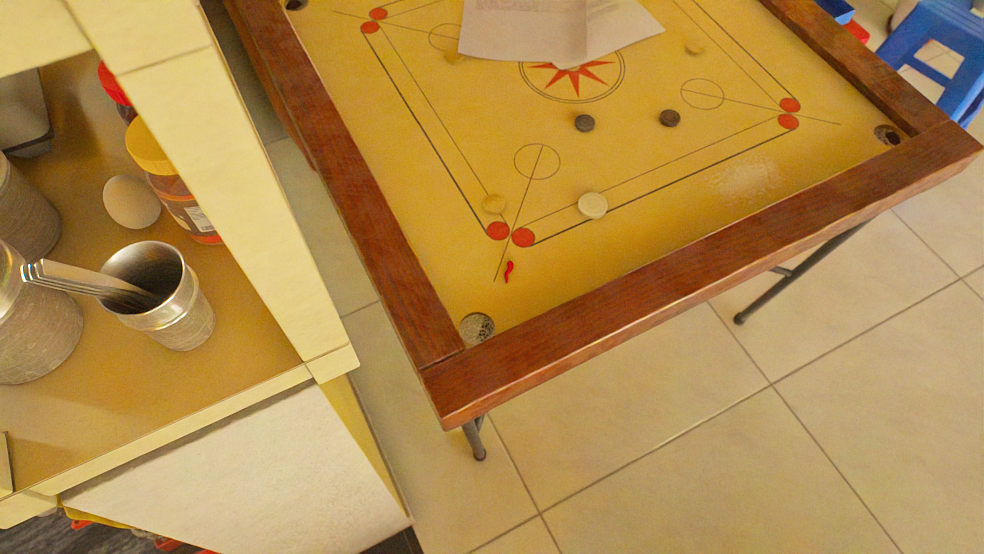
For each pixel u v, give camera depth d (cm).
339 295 152.2
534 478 131.1
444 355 74.1
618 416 137.8
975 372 143.4
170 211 52.7
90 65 67.7
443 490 129.8
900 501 129.3
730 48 103.1
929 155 89.7
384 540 125.0
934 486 130.8
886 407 139.2
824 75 100.2
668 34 104.7
